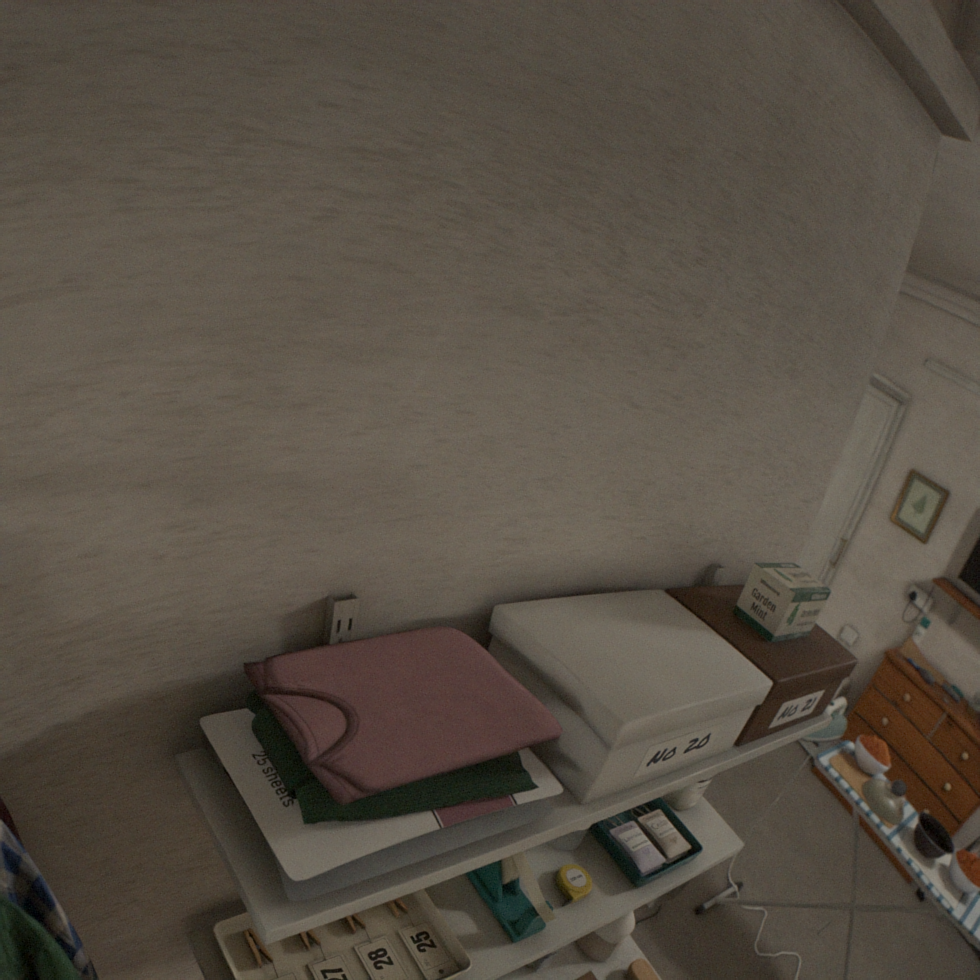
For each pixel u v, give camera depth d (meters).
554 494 0.527
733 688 0.529
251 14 0.170
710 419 0.492
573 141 0.253
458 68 0.207
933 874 1.264
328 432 0.424
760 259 0.338
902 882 2.312
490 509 0.522
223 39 0.182
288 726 0.486
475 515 0.523
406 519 0.506
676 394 0.460
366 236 0.306
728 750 0.626
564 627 0.569
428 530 0.522
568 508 0.545
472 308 0.364
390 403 0.417
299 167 0.259
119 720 0.568
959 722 1.821
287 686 0.511
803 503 0.636
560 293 0.361
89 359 0.331
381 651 0.539
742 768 2.767
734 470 0.558
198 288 0.314
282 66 0.201
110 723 0.566
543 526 0.554
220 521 0.457
